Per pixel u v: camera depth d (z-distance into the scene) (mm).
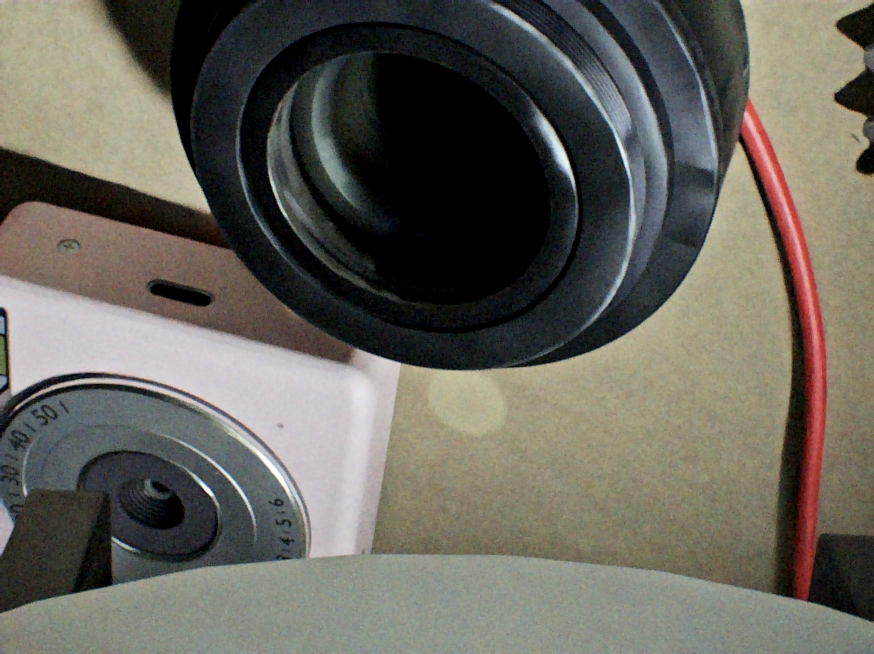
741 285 219
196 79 192
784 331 222
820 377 221
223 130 188
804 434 227
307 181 199
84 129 239
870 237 209
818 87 200
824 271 214
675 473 242
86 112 237
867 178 205
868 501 234
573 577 60
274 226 194
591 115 172
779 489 238
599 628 56
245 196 192
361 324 198
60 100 237
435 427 251
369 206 200
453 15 170
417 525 265
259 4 176
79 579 85
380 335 198
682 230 188
